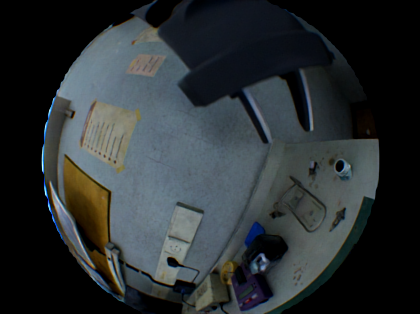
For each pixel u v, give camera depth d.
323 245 0.120
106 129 0.364
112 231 0.383
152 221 0.396
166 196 0.396
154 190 0.392
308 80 0.421
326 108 0.437
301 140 0.427
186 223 0.373
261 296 0.131
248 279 0.211
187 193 0.401
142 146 0.382
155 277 0.376
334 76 0.405
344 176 0.121
